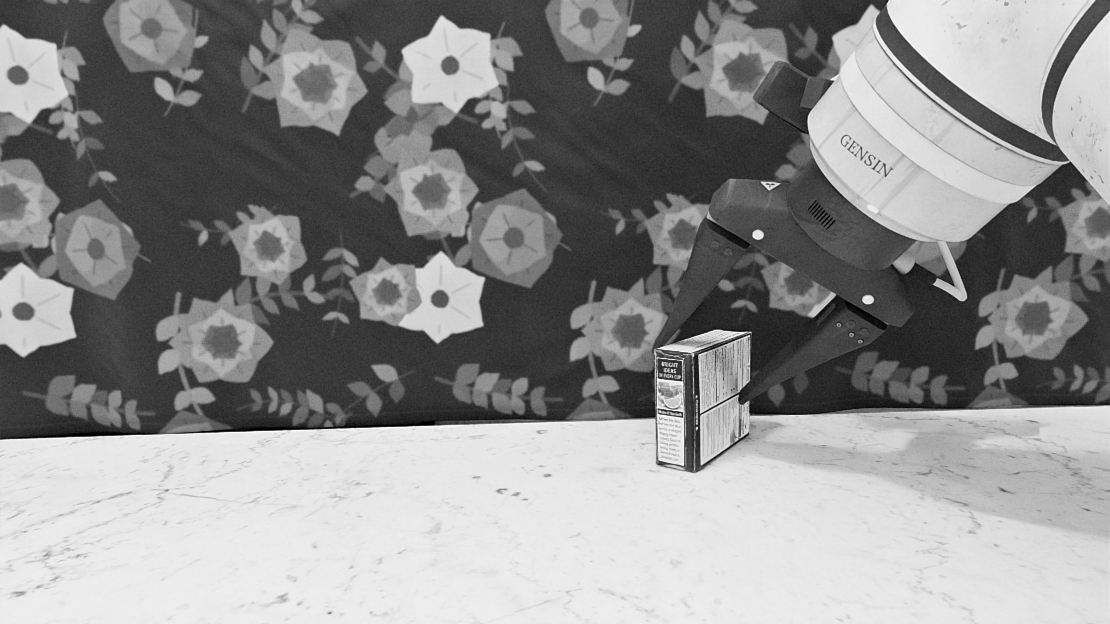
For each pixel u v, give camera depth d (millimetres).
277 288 528
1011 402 550
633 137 515
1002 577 306
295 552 345
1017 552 327
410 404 546
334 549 346
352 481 432
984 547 332
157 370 530
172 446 507
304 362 535
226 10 502
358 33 506
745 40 508
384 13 506
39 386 537
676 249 528
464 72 510
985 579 305
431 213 527
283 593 308
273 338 535
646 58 508
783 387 539
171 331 528
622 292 530
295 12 500
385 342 537
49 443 522
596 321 532
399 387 543
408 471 446
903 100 288
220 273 528
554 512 381
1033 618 276
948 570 312
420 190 525
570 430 518
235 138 515
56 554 350
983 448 460
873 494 393
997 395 547
